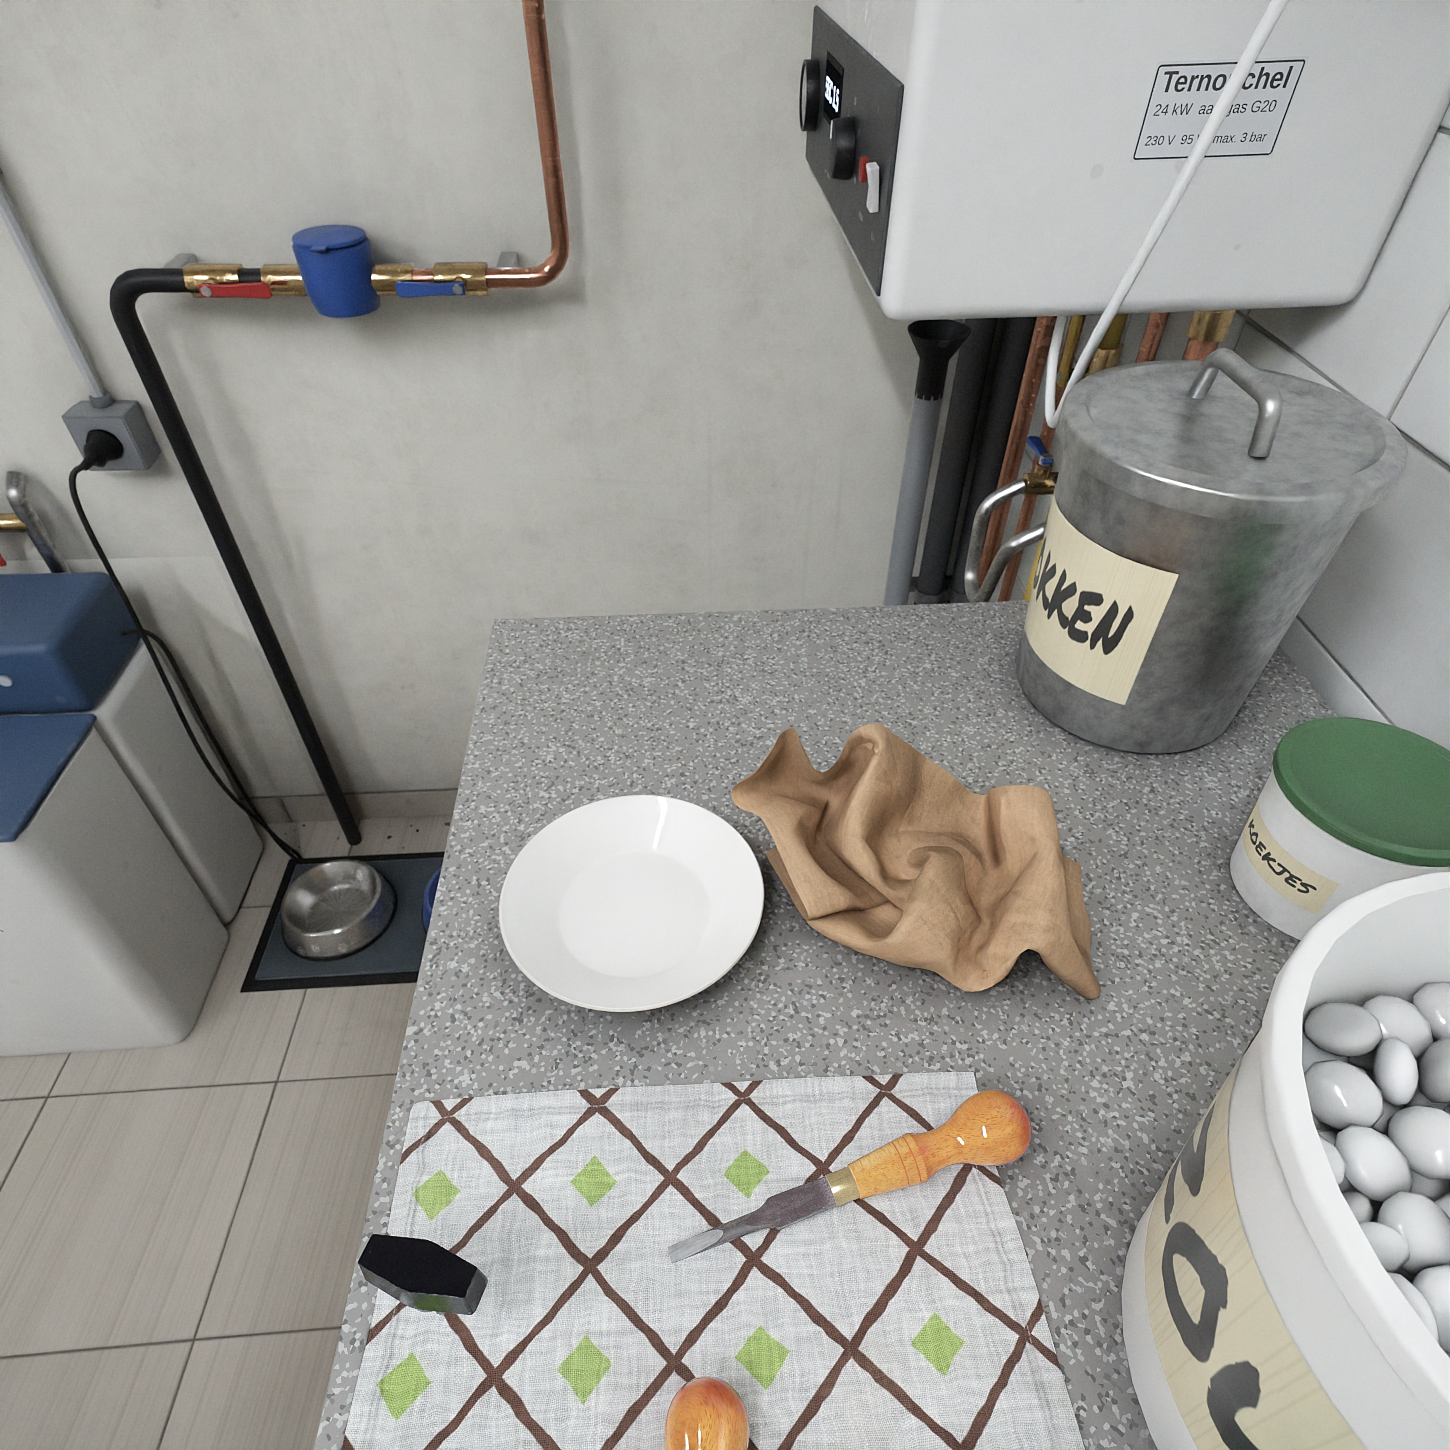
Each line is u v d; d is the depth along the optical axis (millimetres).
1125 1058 471
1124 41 542
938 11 527
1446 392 588
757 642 725
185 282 1061
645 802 567
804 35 998
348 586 1438
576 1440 358
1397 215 624
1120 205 600
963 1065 468
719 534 1410
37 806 1144
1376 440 525
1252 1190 272
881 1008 491
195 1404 1123
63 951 1265
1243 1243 276
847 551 1444
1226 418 551
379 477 1316
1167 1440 344
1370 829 463
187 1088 1406
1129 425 545
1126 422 548
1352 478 489
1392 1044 310
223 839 1584
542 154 1001
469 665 1558
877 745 526
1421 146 590
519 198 1087
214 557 1391
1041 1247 407
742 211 1109
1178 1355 324
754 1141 439
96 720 1280
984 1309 389
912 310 637
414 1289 350
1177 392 578
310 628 1489
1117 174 588
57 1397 1131
